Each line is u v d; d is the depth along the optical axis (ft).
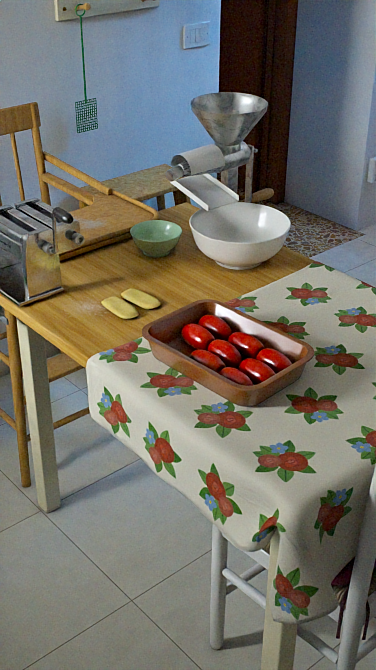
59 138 9.082
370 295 6.405
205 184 7.078
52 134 9.004
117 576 7.240
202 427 4.979
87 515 7.877
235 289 6.499
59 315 6.141
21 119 8.249
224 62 14.326
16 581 7.187
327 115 13.085
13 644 6.635
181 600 7.020
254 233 7.125
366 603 5.158
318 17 12.578
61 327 5.995
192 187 7.010
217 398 5.258
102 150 9.523
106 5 8.733
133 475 8.363
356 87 12.480
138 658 6.530
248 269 6.792
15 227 6.192
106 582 7.183
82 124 9.051
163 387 5.348
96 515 7.877
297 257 6.985
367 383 5.409
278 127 13.679
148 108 9.712
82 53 8.695
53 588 7.123
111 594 7.071
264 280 6.630
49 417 7.395
